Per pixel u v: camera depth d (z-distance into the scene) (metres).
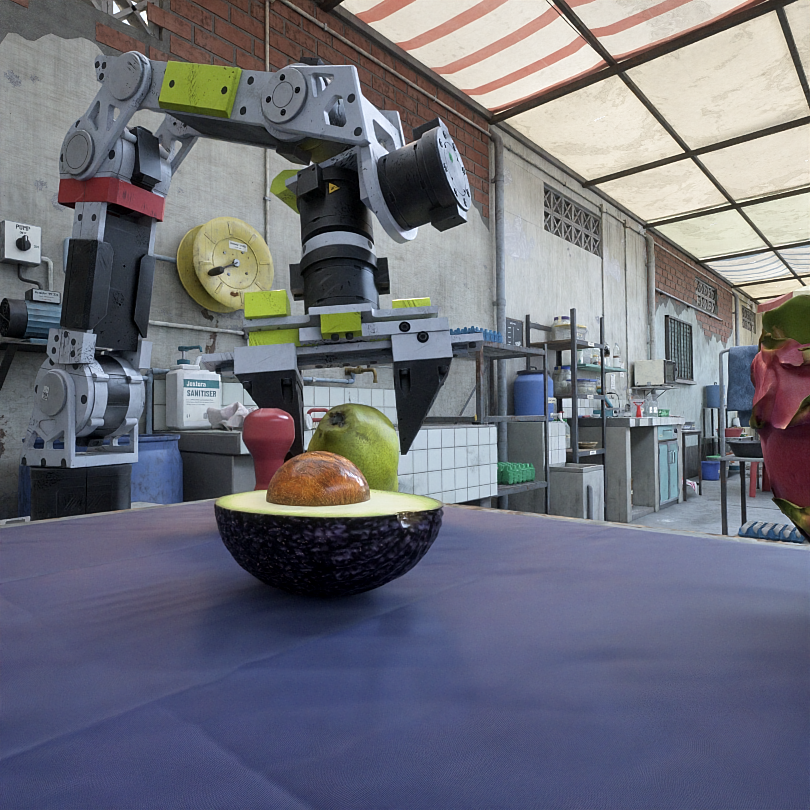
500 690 0.137
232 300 2.335
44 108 2.001
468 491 2.797
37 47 1.989
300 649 0.163
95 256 0.539
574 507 3.786
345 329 0.402
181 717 0.126
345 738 0.117
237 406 2.198
